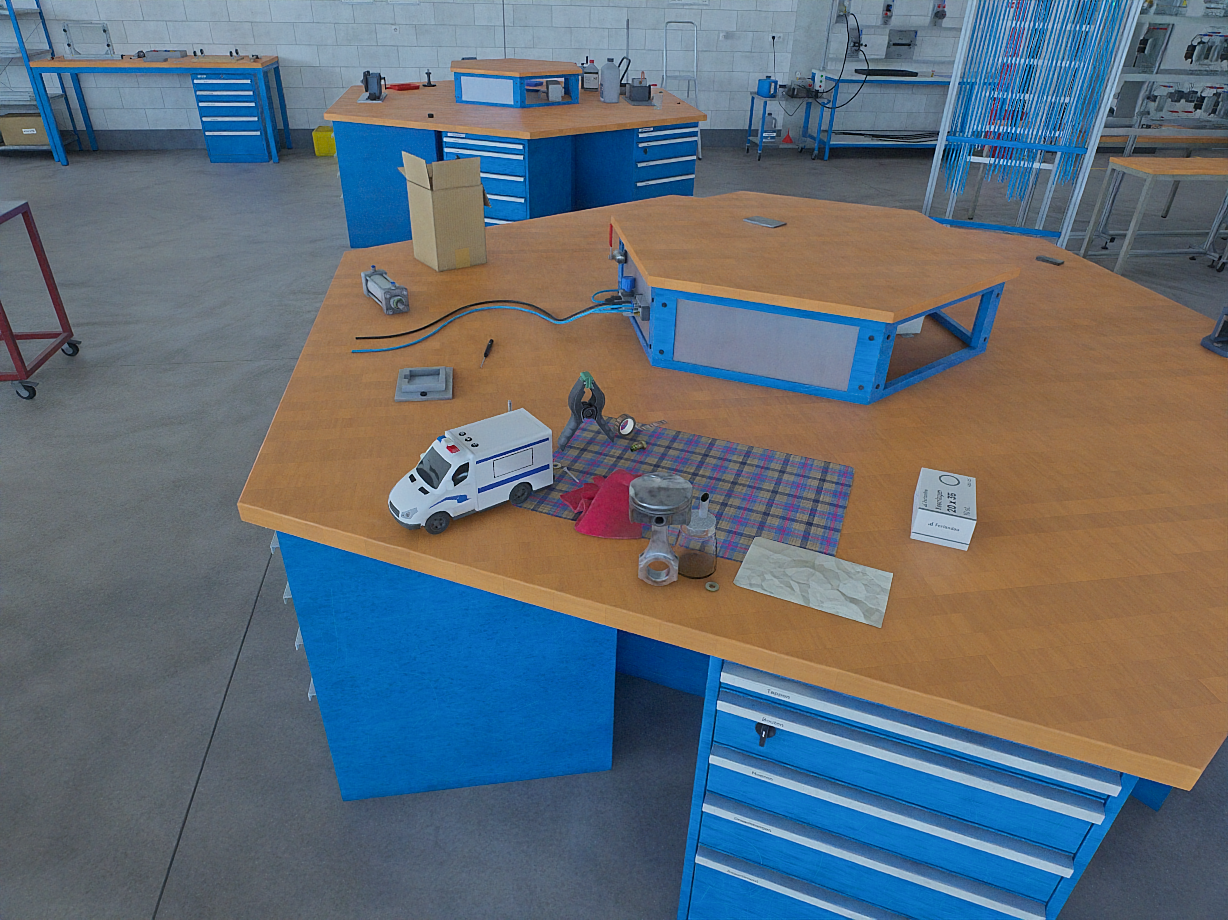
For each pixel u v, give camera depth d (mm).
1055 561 1281
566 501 1376
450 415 1644
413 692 1707
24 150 8082
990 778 1091
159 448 3180
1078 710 1016
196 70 7296
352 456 1496
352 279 2343
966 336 2053
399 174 5309
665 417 1663
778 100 8264
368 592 1547
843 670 1066
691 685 2150
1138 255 5672
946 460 1545
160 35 7762
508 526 1322
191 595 2446
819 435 1616
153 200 6496
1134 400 1797
